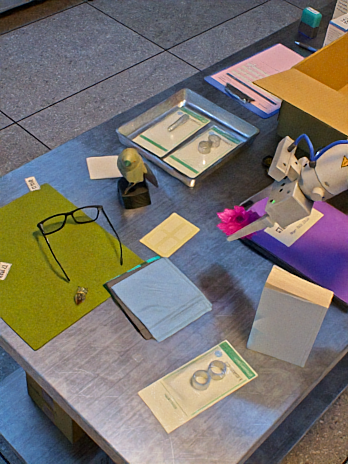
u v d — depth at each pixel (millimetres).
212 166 1535
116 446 1084
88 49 3567
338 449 2099
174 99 1727
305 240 1423
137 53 3583
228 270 1367
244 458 1106
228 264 1379
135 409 1133
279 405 1162
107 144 1611
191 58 3597
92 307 1268
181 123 1672
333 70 1754
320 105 1426
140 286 1301
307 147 1648
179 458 1079
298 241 1419
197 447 1095
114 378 1170
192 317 1272
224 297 1318
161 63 3536
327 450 2093
